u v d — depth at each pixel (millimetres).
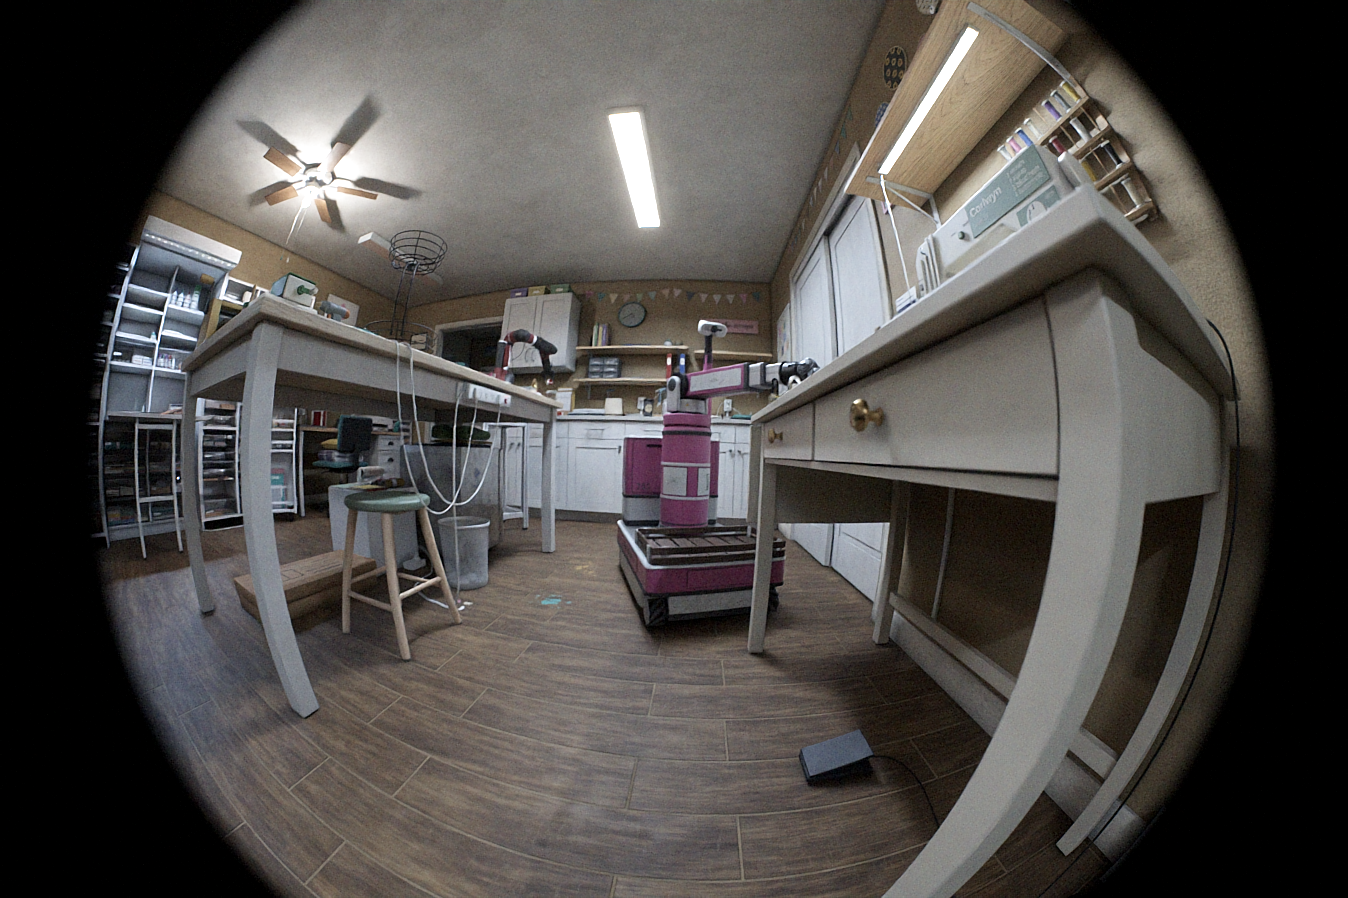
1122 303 79
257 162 632
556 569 1869
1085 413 105
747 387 1414
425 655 853
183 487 415
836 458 491
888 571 1079
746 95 1284
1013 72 234
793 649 1108
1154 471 90
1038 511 541
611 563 2058
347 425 2297
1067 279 103
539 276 3556
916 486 1092
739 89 1245
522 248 2925
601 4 688
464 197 2009
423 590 1320
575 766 565
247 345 399
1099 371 93
